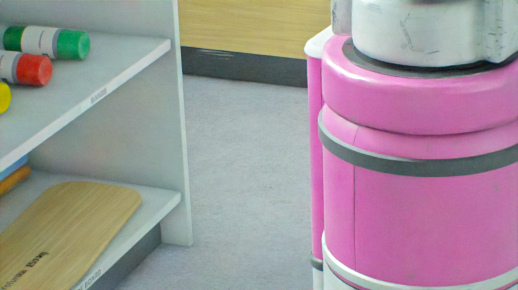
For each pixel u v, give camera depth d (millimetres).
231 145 3210
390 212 1389
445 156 1352
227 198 2956
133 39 2595
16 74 2374
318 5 3335
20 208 2676
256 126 3307
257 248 2745
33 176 2808
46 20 2687
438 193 1368
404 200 1378
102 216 2595
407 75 1351
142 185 2748
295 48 3405
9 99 2293
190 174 3075
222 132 3282
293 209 2895
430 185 1365
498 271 1423
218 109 3414
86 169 2788
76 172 2801
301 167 3084
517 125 1381
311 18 3356
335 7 1423
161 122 2671
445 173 1355
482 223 1390
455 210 1376
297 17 3370
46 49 2489
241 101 3455
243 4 3415
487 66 1364
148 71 2638
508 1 1328
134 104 2680
